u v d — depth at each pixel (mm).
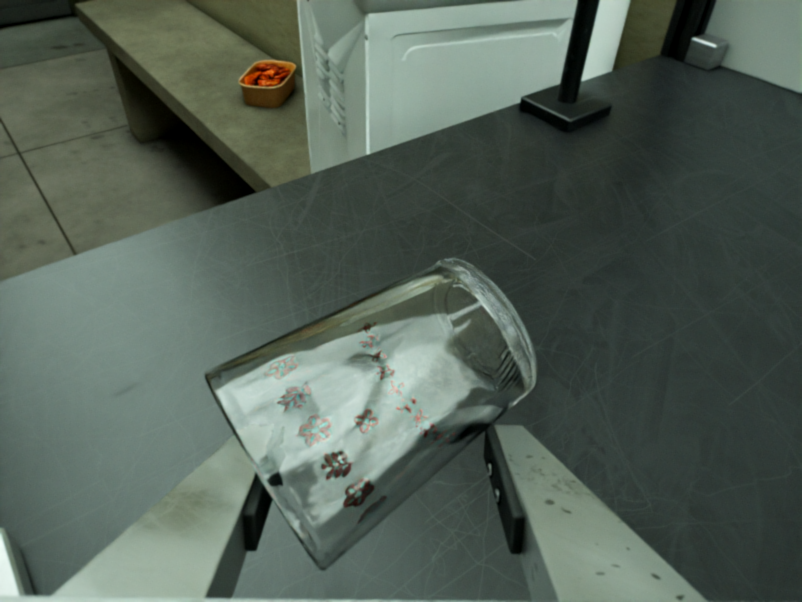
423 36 636
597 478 273
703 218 432
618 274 382
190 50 1771
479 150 497
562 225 420
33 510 253
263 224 411
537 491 106
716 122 550
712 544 251
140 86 2165
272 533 249
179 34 1868
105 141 2289
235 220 414
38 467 269
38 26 3206
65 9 3286
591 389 311
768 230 423
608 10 694
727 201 450
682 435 291
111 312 344
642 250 401
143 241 394
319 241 399
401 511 258
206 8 2009
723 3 628
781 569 244
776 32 600
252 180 1307
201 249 389
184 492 103
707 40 635
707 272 386
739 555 247
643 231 418
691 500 266
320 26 797
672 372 321
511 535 102
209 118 1447
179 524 95
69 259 378
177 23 1942
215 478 108
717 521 258
